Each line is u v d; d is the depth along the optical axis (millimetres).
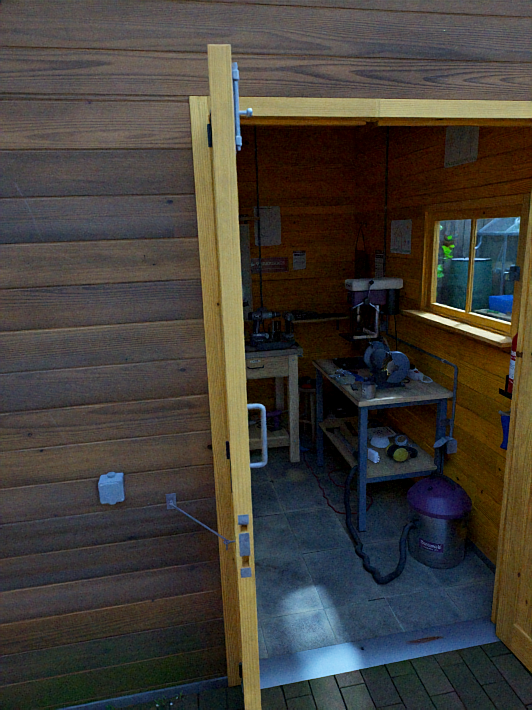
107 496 1557
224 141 895
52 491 1580
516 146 2064
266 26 1380
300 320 3838
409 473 2789
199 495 1682
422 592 2337
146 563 1705
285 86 1427
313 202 3844
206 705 1815
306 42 1410
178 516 1686
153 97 1371
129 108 1364
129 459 1604
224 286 959
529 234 1732
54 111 1331
